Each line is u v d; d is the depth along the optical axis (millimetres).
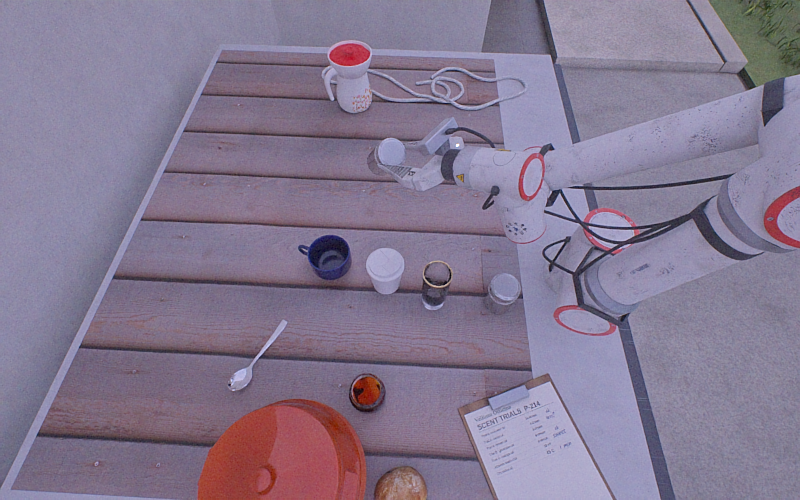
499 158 637
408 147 862
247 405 829
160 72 1379
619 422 816
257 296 959
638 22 3024
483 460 773
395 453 784
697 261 541
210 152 1208
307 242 1040
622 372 869
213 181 1147
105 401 831
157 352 886
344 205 1104
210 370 866
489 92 1362
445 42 2503
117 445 788
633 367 878
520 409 823
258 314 935
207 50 1676
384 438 797
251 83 1381
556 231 1064
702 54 2813
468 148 693
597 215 831
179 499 742
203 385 849
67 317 1054
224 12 1802
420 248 1032
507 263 1010
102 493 746
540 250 1032
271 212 1090
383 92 1359
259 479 527
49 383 1010
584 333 807
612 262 683
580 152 673
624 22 3023
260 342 899
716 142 543
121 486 752
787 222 423
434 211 1095
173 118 1466
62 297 1035
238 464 568
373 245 1036
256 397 837
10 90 876
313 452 584
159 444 790
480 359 882
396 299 956
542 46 2989
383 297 959
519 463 771
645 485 758
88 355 882
